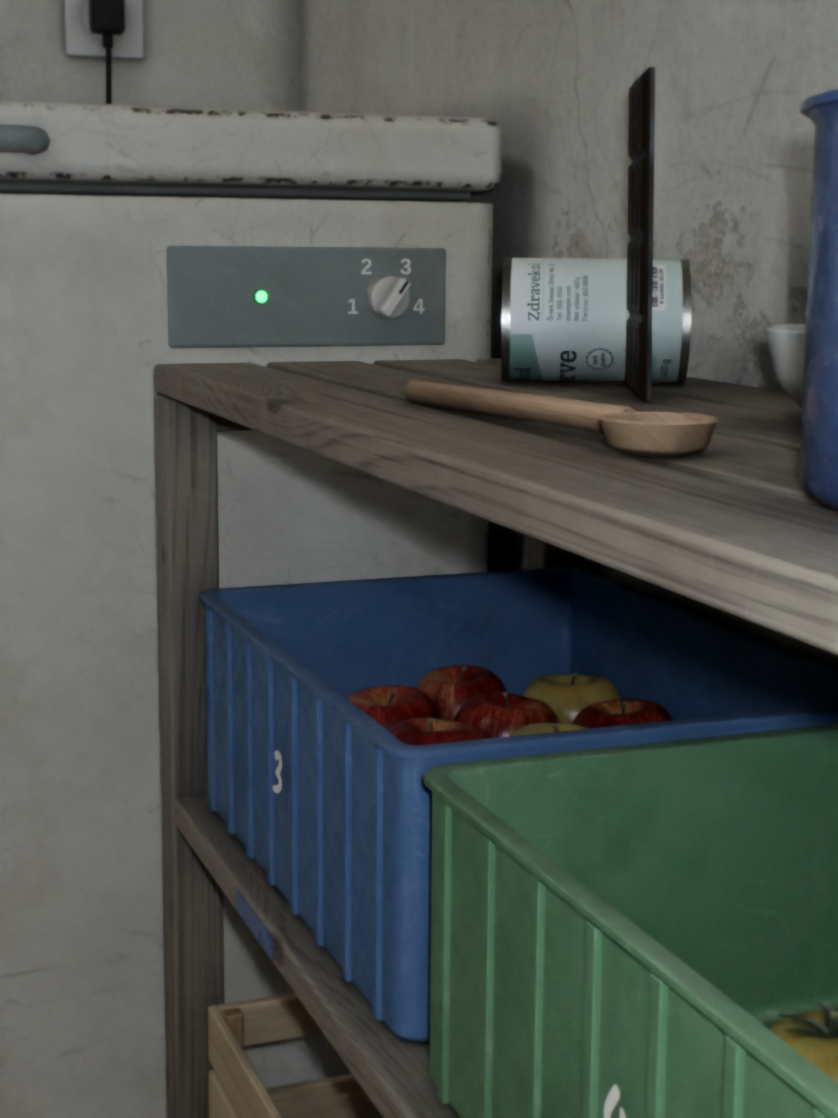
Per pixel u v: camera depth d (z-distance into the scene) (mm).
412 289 1341
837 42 984
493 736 1021
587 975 623
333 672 1214
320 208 1308
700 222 1138
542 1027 671
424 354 1358
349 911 895
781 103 1041
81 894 1334
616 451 721
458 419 829
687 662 1109
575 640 1264
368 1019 868
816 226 546
